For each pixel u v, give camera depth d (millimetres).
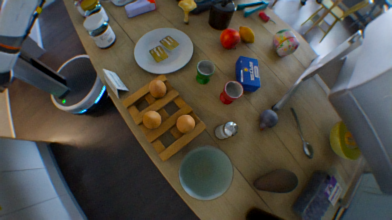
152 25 445
